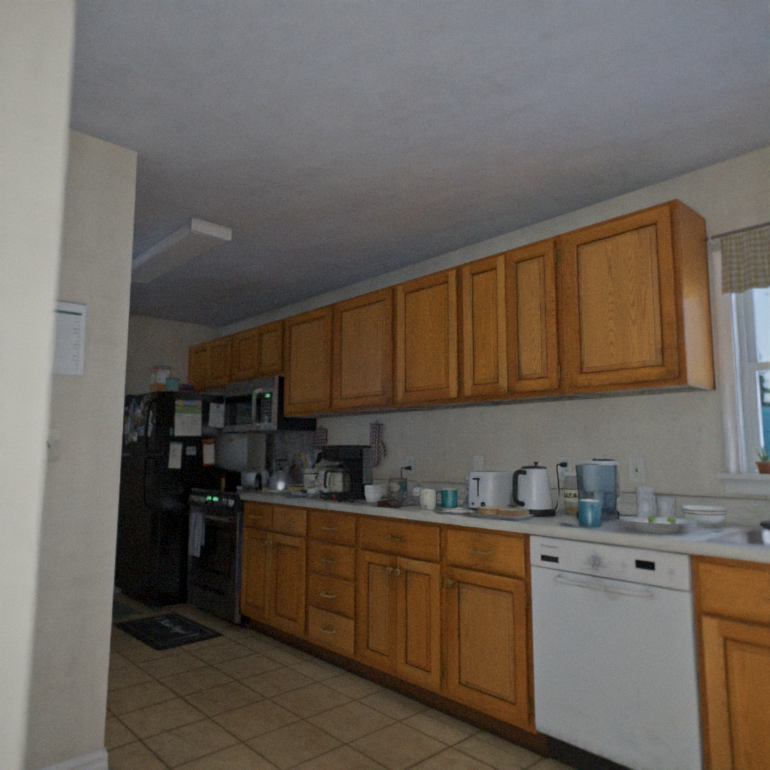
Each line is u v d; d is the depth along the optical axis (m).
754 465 2.383
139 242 3.495
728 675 1.801
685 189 2.619
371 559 3.014
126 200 2.401
